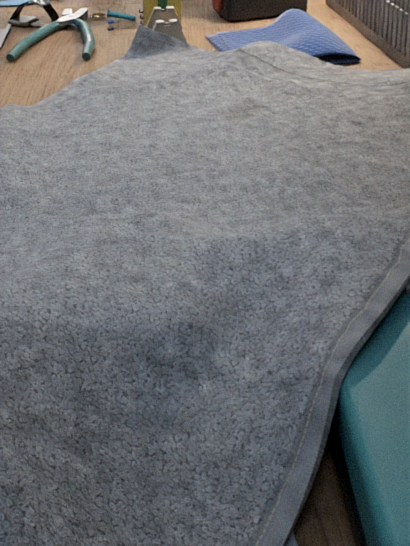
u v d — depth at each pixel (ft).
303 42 2.593
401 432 0.888
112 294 1.119
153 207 1.686
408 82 2.196
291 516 0.900
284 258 1.245
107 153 1.948
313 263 1.205
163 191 1.740
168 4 3.007
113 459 0.936
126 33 3.080
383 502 0.804
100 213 1.675
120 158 1.916
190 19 3.220
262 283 1.213
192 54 2.704
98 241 1.277
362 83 2.305
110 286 1.138
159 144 1.982
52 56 2.849
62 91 2.437
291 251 1.253
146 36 2.731
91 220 1.363
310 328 1.079
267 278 1.220
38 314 1.027
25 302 1.041
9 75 2.669
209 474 0.961
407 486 0.818
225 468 0.967
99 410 0.975
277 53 2.496
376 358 1.007
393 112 2.078
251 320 1.158
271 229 1.321
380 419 0.908
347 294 1.107
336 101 2.184
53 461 0.876
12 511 0.776
